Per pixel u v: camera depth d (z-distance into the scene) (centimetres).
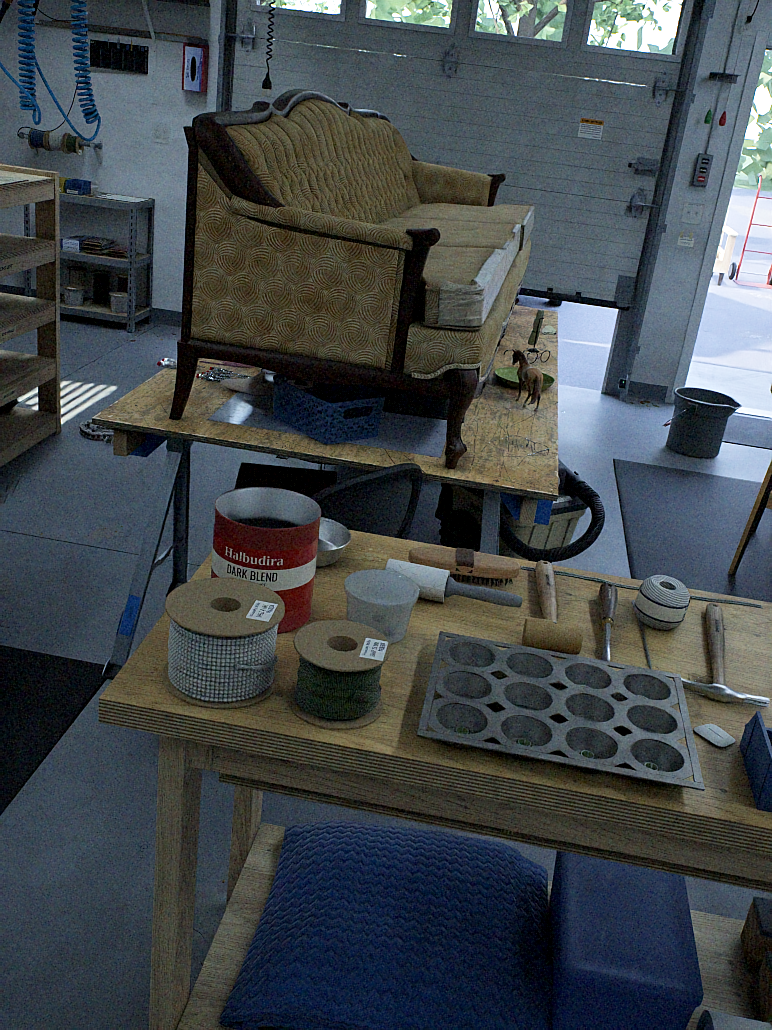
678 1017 156.6
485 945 173.0
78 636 305.9
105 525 378.5
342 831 195.1
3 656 290.4
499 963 170.0
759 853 130.7
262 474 318.7
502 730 130.7
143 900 214.0
